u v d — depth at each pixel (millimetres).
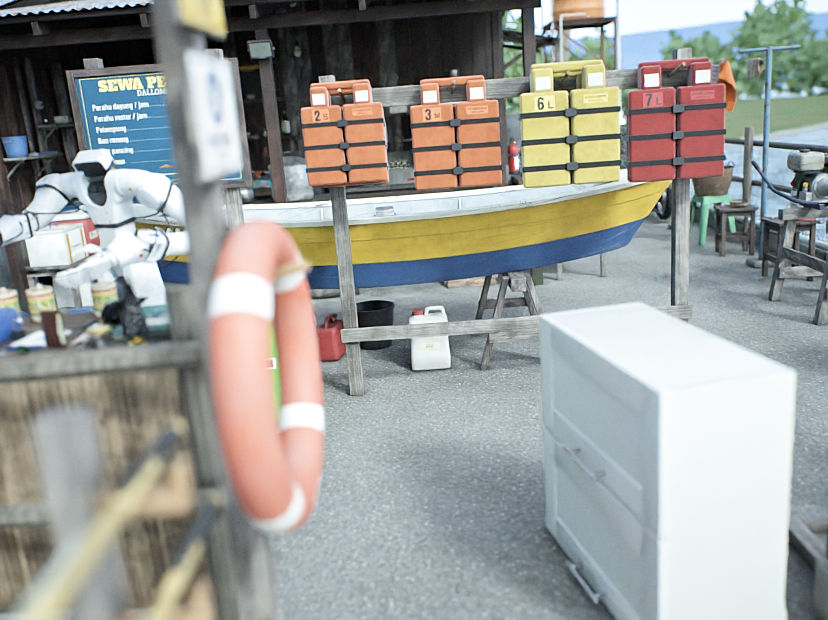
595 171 3532
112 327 2255
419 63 8794
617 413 2016
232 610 2022
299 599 2380
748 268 6285
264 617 1677
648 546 1919
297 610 2327
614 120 3481
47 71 7588
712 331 4715
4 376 1801
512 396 3907
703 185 7301
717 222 6935
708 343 2083
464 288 6336
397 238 4103
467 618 2232
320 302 6228
